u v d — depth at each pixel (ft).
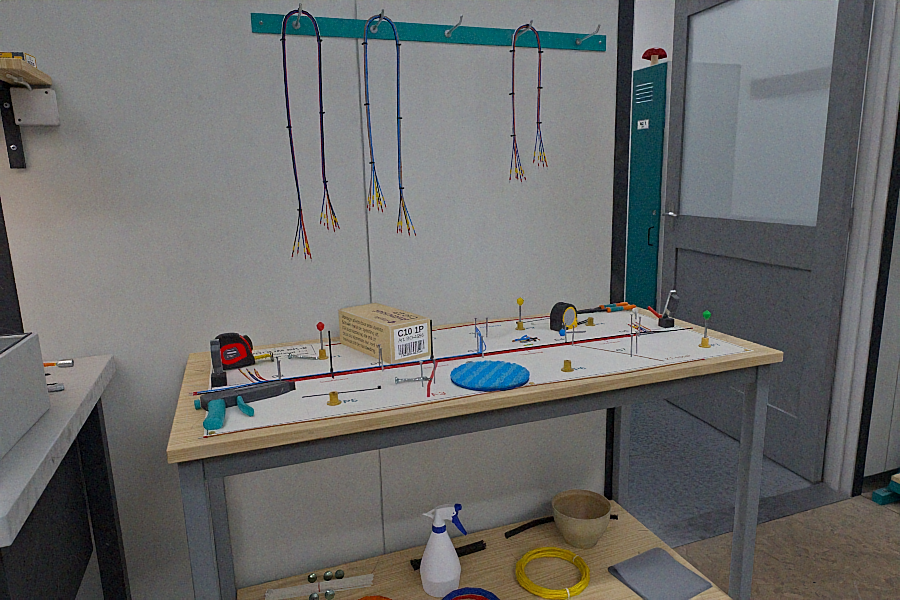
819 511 7.234
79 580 3.875
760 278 8.495
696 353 4.190
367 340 4.311
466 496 5.598
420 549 5.368
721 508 7.350
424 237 4.993
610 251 5.649
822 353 7.549
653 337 4.618
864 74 6.843
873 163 6.836
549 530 5.605
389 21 4.350
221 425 3.102
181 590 4.835
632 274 11.529
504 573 5.017
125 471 4.521
